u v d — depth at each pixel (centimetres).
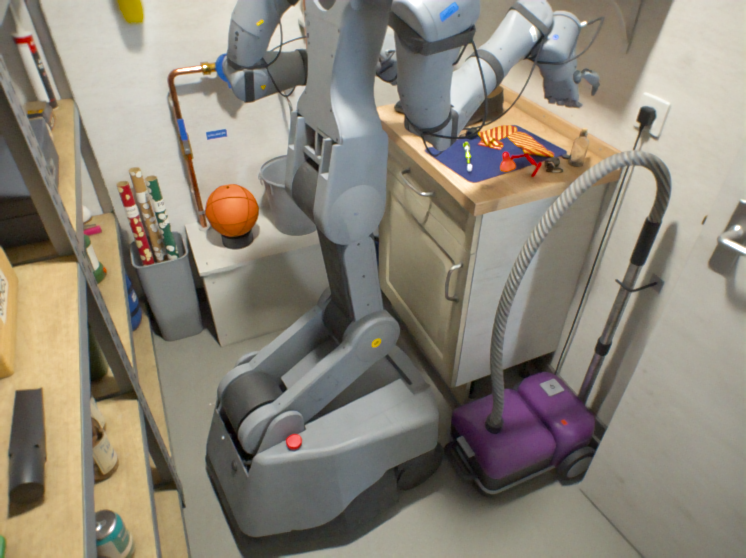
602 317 168.0
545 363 200.8
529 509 163.9
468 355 173.5
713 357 112.9
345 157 103.1
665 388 126.6
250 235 200.6
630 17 131.0
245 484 140.9
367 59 98.6
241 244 198.9
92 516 67.9
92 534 65.9
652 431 134.4
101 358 132.8
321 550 154.2
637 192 143.2
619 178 147.6
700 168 124.8
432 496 167.0
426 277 176.2
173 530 148.5
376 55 98.9
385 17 93.5
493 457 154.7
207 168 203.3
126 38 167.6
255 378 143.5
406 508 164.0
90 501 68.8
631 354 160.5
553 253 159.9
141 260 209.3
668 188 123.9
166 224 189.5
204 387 199.9
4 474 69.1
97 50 166.3
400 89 91.0
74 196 122.9
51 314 92.4
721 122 117.4
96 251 177.7
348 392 160.6
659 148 133.5
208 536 157.2
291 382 151.6
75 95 171.1
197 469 173.9
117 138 183.8
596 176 111.2
